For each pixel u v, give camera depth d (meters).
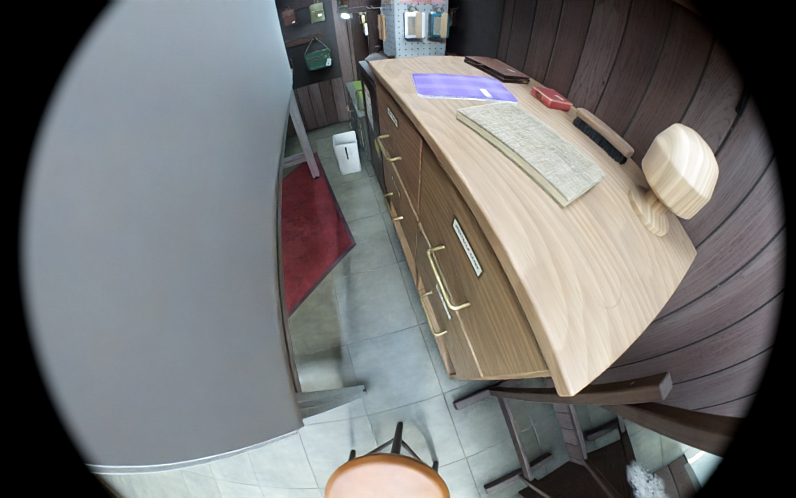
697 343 0.186
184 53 0.127
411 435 0.778
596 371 0.147
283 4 0.874
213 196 0.223
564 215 0.239
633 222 0.235
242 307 0.238
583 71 0.347
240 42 0.289
